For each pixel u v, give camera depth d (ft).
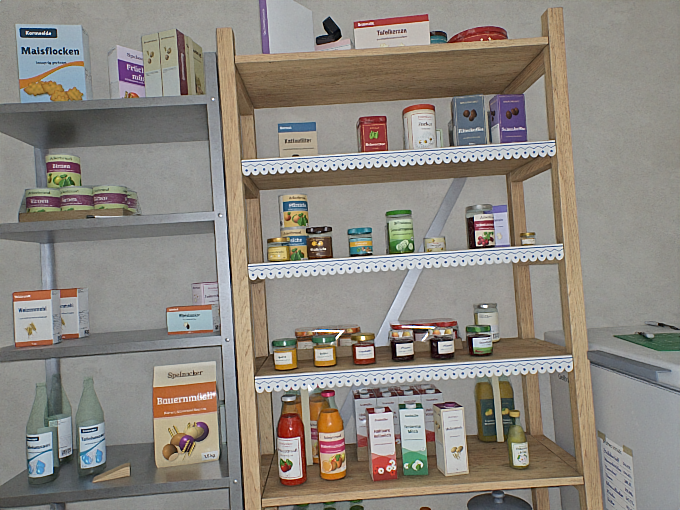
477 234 5.135
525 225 6.112
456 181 6.255
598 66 6.353
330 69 5.181
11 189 6.163
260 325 6.014
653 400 4.088
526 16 6.352
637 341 4.858
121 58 5.490
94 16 6.243
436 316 6.223
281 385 4.803
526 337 6.074
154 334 5.425
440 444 5.081
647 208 6.314
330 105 6.271
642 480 4.321
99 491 4.803
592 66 6.351
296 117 6.259
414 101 6.294
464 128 5.175
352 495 4.789
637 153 6.331
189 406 5.266
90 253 6.160
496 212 5.740
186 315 5.271
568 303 4.879
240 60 4.885
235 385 4.848
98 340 5.207
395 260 4.859
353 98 6.081
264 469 5.494
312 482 5.066
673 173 6.333
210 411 5.300
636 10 6.382
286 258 5.066
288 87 5.594
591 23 6.366
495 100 5.270
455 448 5.022
